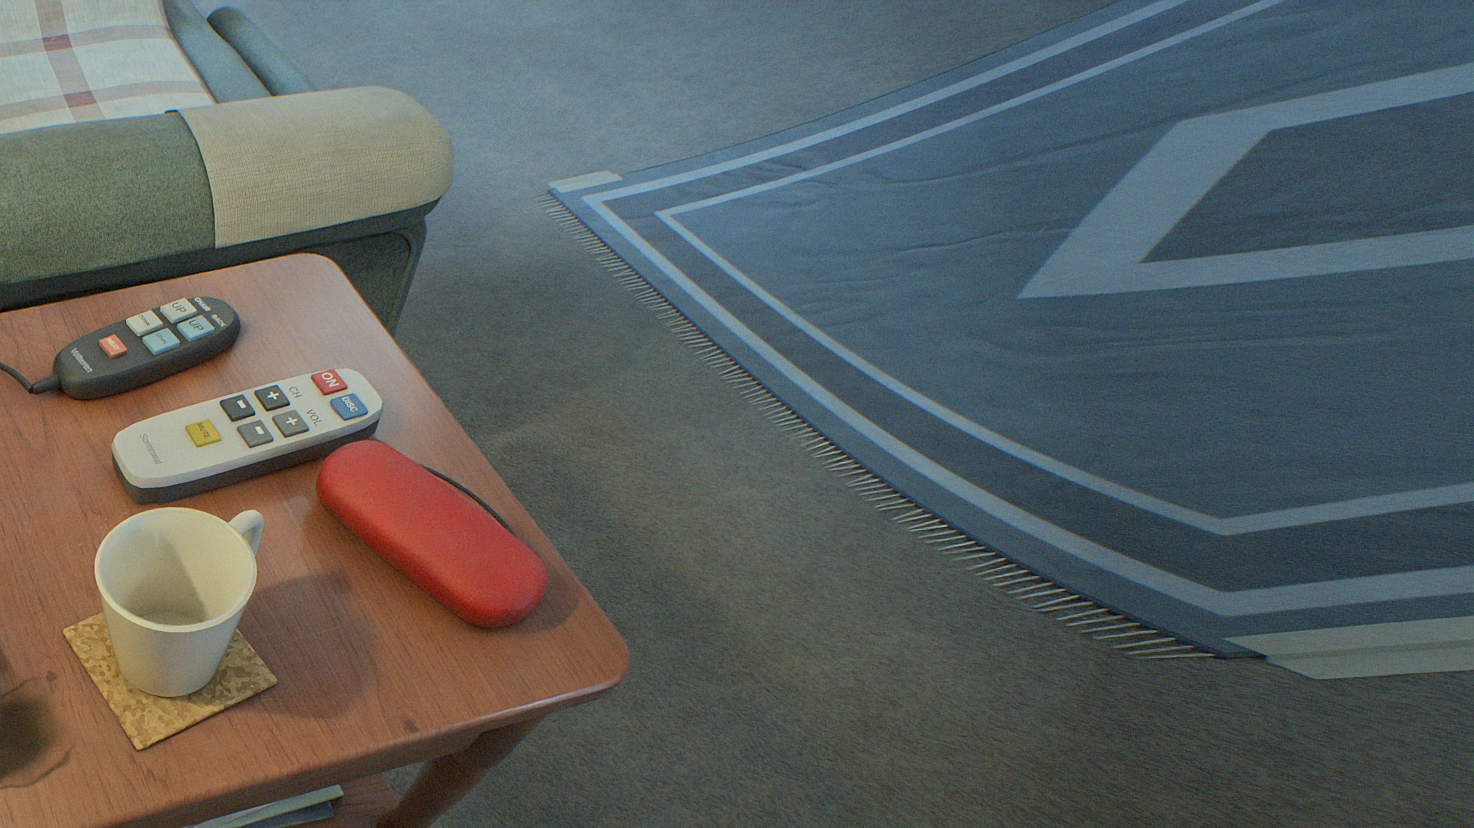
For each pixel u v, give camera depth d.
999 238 1.617
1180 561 1.242
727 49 2.063
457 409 1.461
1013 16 1.962
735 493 1.341
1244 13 1.835
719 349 1.518
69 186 0.739
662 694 1.153
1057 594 1.225
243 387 0.653
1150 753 1.108
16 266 0.748
